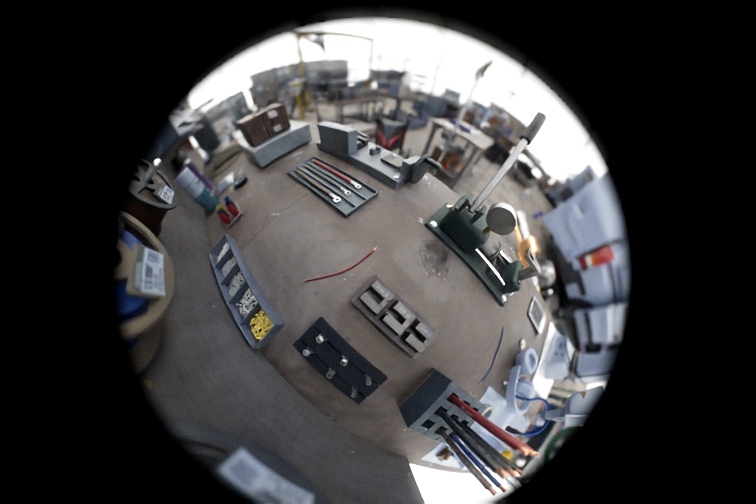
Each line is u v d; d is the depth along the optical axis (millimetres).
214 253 244
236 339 183
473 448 61
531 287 320
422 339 226
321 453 103
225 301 221
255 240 289
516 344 264
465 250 301
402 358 248
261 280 265
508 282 253
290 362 227
